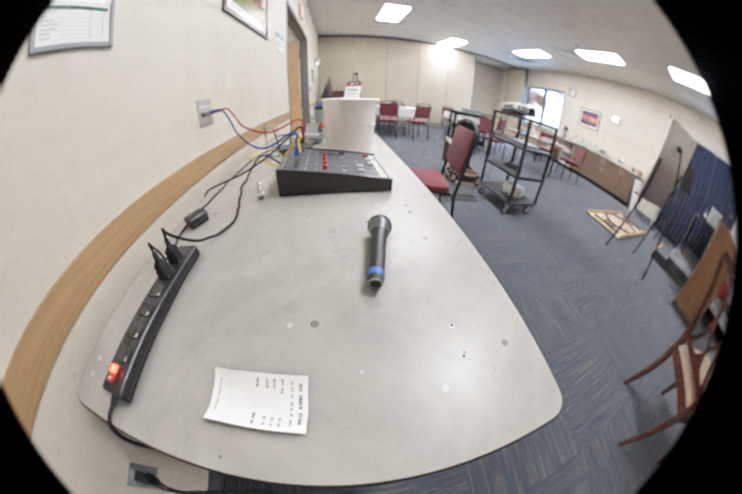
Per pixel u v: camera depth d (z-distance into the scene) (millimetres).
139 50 272
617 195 2994
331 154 800
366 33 5200
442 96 6718
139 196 411
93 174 250
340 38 5415
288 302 332
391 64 6035
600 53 1625
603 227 1951
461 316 306
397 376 238
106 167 286
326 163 676
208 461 128
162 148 484
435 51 5726
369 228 448
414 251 435
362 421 193
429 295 343
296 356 259
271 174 808
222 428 167
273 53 1455
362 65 6026
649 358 478
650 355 489
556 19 1543
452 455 149
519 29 2611
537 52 3431
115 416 122
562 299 1122
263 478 128
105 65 190
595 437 348
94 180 256
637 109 1900
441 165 3368
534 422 154
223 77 775
